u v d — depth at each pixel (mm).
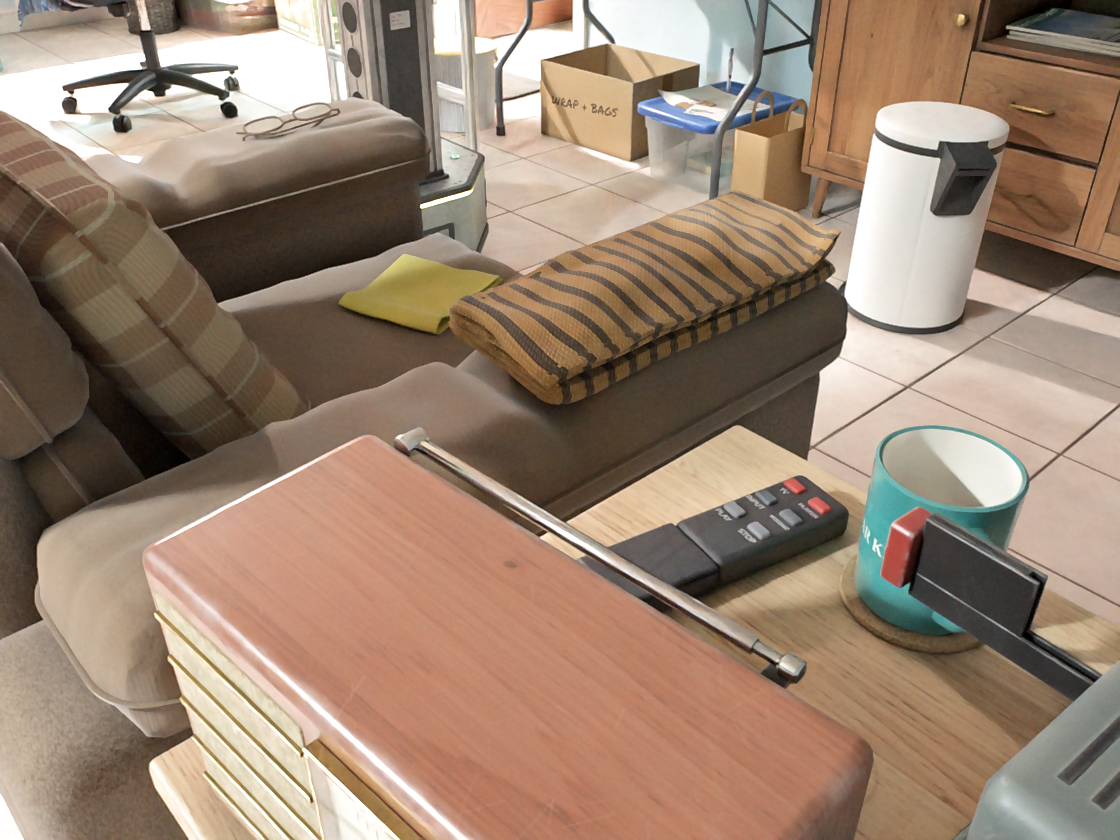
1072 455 1812
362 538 411
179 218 1211
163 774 512
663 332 821
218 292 1301
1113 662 574
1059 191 2187
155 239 744
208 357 803
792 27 3059
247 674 369
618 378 809
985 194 2050
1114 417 1916
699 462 737
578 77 3137
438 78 3283
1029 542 1611
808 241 942
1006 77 2183
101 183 739
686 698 341
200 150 1286
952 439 596
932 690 557
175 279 762
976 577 470
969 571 472
